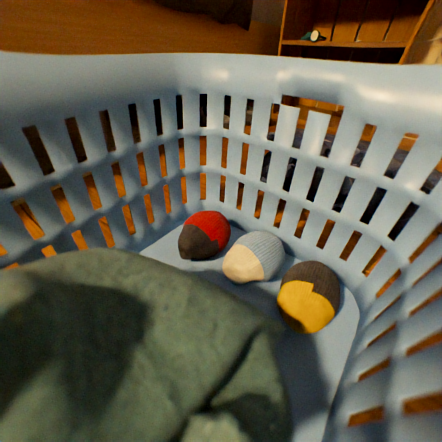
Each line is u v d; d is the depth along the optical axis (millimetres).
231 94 307
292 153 285
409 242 215
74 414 89
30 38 350
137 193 307
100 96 231
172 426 102
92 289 146
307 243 317
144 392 110
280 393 128
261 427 111
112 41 444
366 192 246
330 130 873
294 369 216
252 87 285
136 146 284
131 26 462
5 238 202
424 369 120
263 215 347
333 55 999
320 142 259
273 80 265
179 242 308
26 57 178
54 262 148
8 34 332
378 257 344
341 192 421
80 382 97
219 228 312
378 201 367
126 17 447
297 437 175
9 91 176
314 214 295
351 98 222
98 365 110
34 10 345
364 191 247
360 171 242
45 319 95
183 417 105
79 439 87
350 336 242
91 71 216
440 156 191
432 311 141
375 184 237
